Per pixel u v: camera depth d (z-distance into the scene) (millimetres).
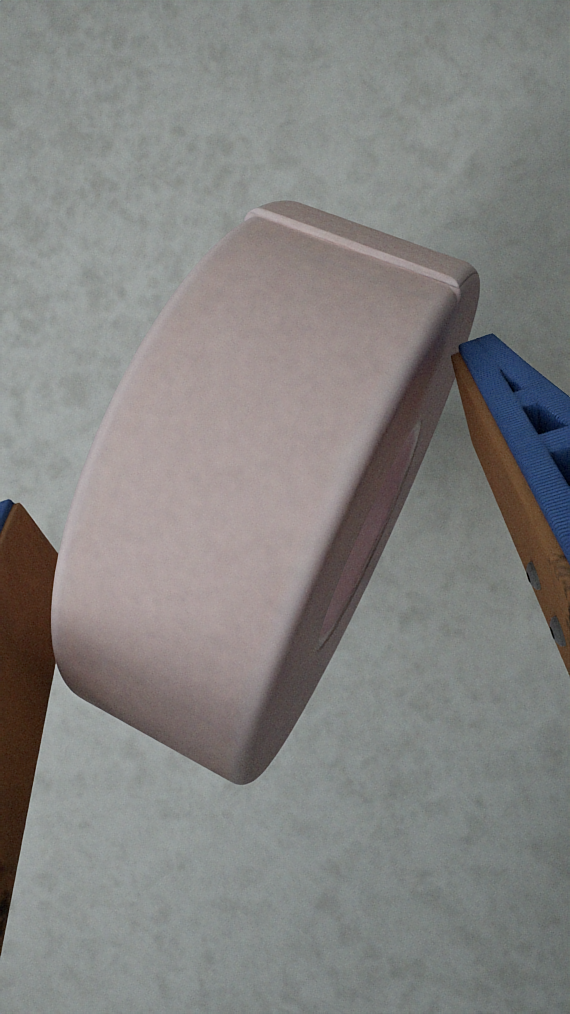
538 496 60
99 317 186
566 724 173
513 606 174
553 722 173
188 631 72
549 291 171
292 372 70
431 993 178
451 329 83
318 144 178
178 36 182
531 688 174
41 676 88
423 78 174
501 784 175
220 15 180
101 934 189
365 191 176
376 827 179
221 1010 185
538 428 72
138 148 183
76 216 186
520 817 175
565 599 54
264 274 75
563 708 173
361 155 176
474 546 175
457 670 176
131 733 187
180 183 182
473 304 95
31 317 188
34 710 84
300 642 76
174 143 182
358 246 80
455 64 173
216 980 185
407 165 175
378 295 75
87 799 189
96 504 72
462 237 174
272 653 70
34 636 89
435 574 176
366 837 180
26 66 187
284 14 178
